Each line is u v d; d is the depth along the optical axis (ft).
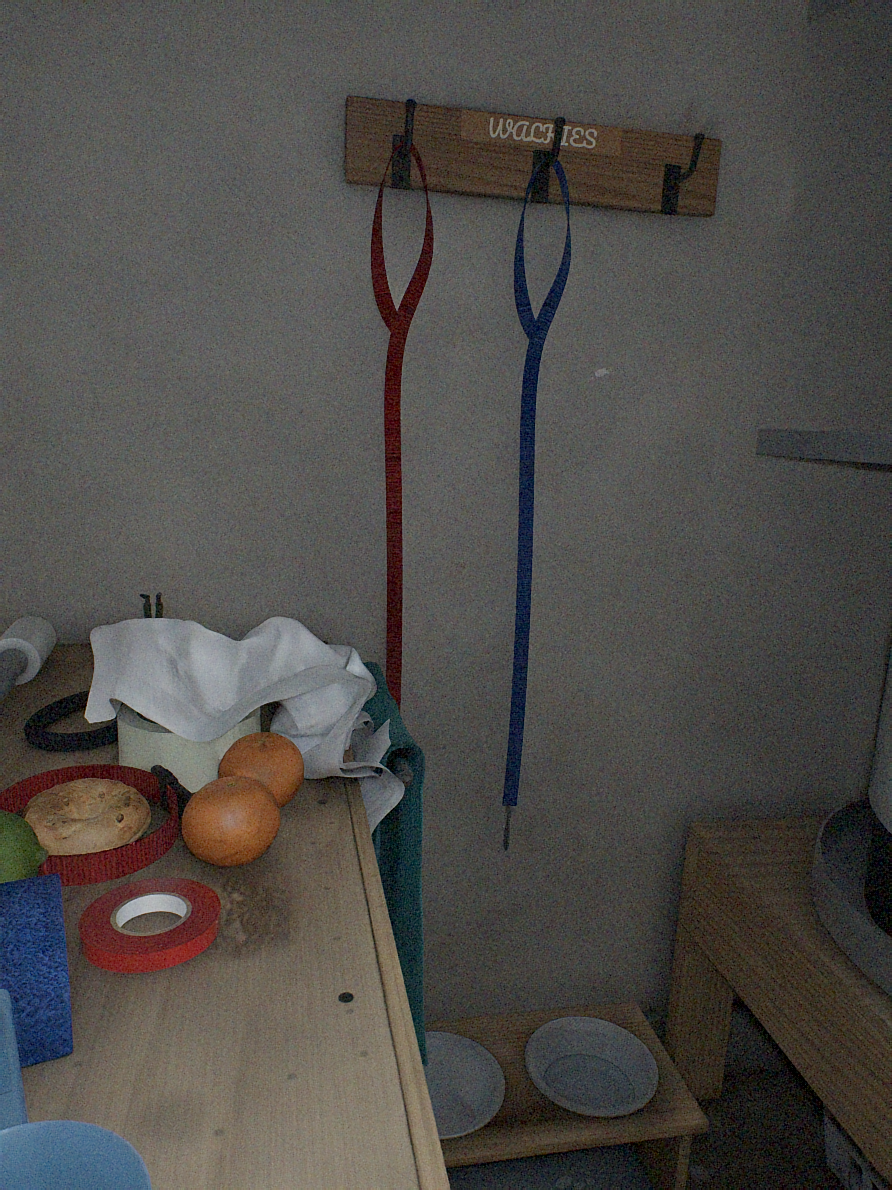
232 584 3.540
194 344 3.307
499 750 3.948
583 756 4.042
